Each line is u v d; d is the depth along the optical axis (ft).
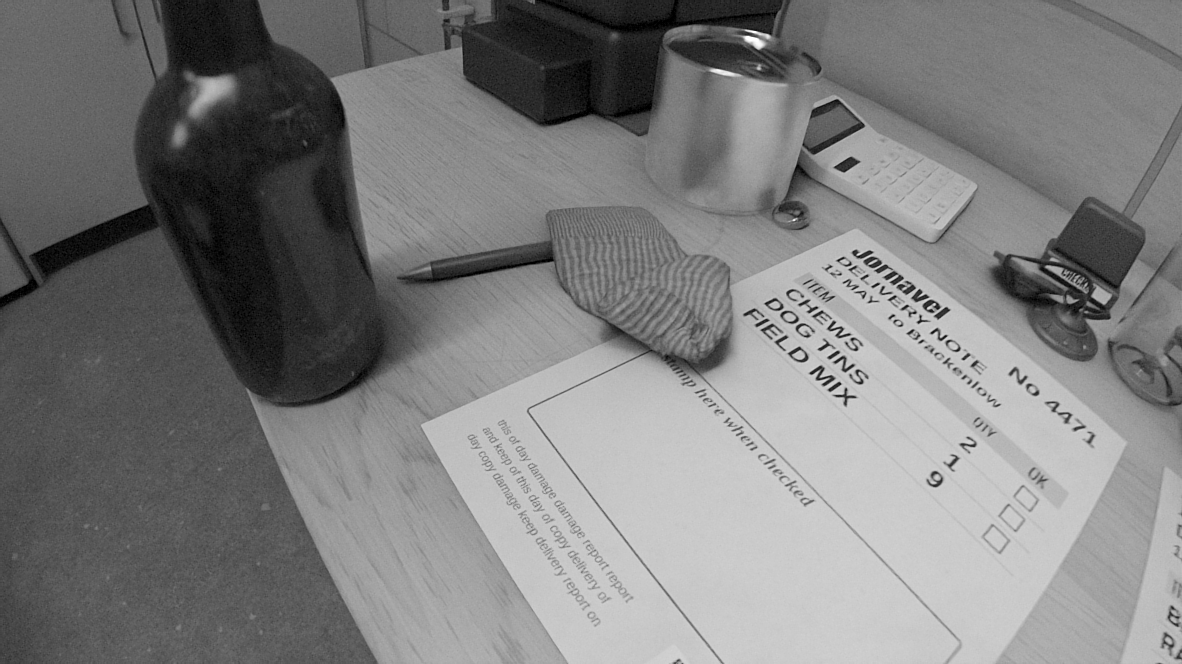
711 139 1.091
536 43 1.430
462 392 0.834
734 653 0.589
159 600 2.690
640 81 1.420
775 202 1.214
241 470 3.340
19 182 3.762
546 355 0.894
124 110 4.094
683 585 0.645
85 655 2.384
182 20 0.471
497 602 0.624
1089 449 0.796
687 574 0.655
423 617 0.605
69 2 3.294
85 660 2.365
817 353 0.923
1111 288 1.040
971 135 1.566
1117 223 0.983
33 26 3.198
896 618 0.614
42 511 2.924
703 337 0.837
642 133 1.421
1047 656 0.567
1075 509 0.716
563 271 0.993
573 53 1.385
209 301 0.645
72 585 2.641
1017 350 0.957
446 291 0.983
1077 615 0.602
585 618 0.613
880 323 0.984
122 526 2.960
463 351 0.890
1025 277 1.013
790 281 1.050
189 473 3.279
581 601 0.627
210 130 0.508
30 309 4.178
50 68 3.473
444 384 0.842
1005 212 1.336
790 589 0.643
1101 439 0.811
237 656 2.556
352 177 0.684
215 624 2.655
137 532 2.950
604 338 0.926
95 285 4.443
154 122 0.507
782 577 0.654
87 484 3.115
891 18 1.606
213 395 3.724
